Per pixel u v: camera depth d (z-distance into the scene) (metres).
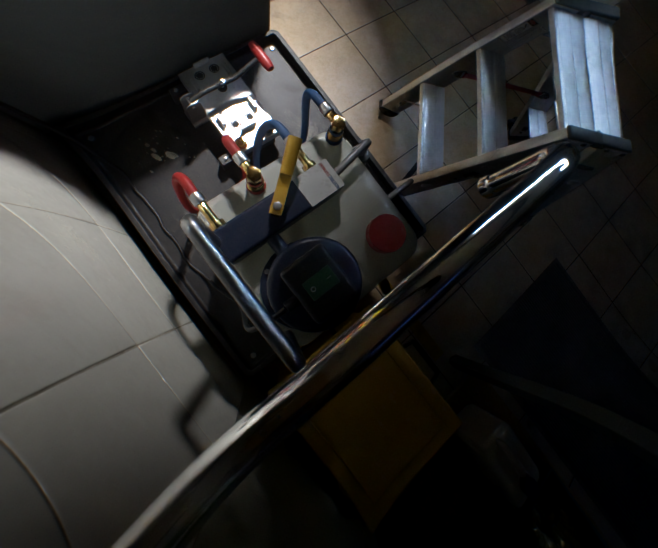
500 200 0.194
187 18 0.761
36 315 0.362
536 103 1.394
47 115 0.773
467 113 1.692
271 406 0.143
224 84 0.804
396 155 1.540
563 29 0.909
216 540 0.397
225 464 0.133
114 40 0.702
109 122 0.834
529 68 1.869
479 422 1.120
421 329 1.410
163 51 0.797
